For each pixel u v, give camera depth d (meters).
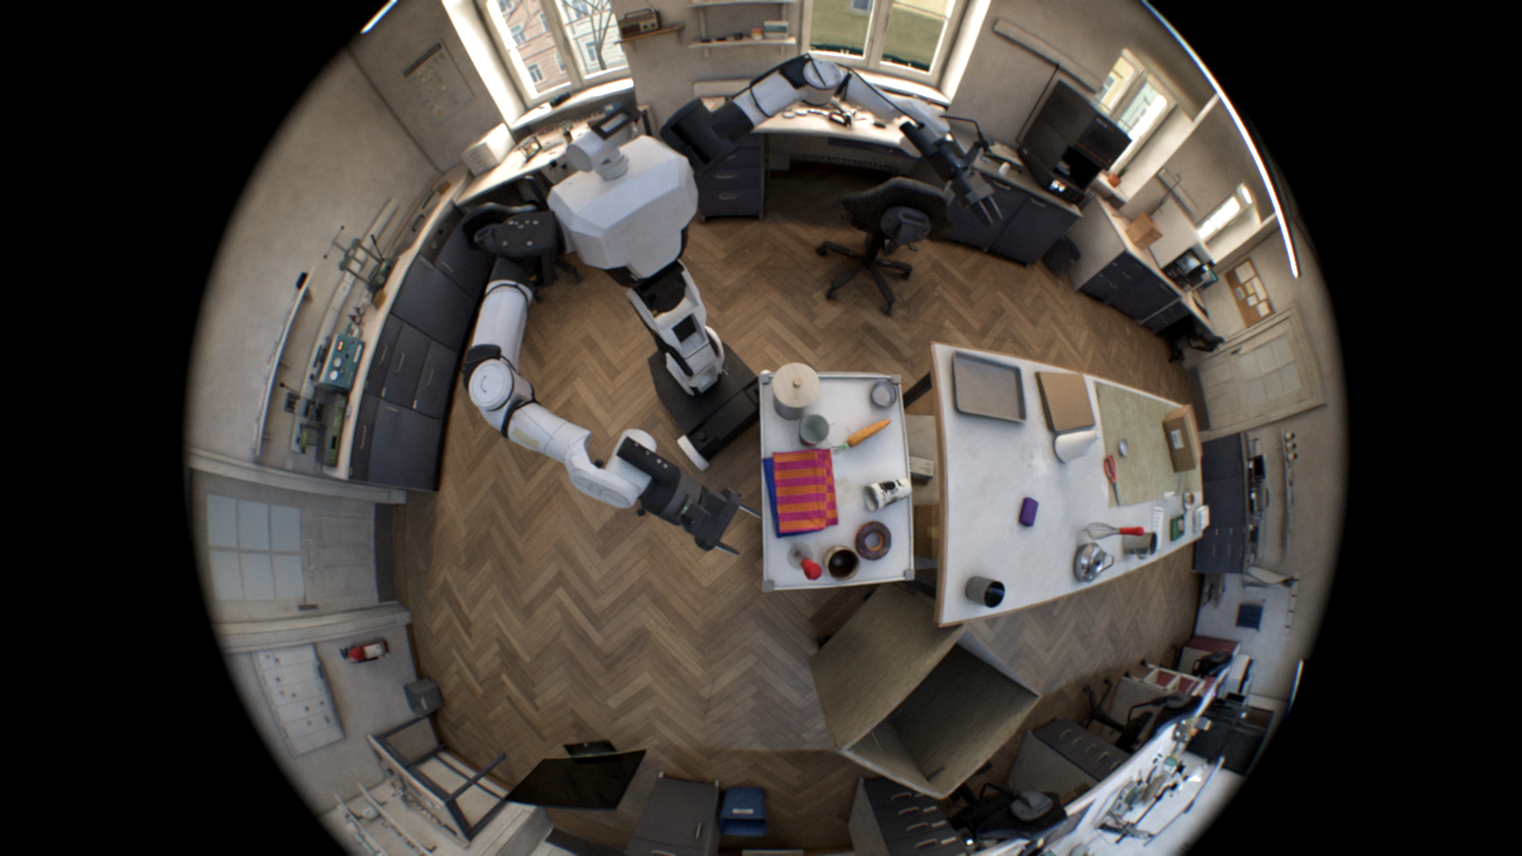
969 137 1.340
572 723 1.413
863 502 0.848
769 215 2.063
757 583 1.619
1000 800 0.799
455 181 1.212
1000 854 0.419
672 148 0.462
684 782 1.278
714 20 0.786
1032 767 1.086
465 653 1.459
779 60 1.108
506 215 1.131
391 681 1.000
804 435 0.875
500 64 0.690
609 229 0.453
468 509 1.664
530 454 1.737
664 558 1.639
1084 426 0.867
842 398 0.900
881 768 0.678
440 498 1.672
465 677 1.415
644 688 1.492
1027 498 0.824
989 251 2.043
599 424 1.771
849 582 0.809
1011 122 1.150
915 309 1.916
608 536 1.656
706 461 1.620
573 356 1.853
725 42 0.890
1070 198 1.212
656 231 0.538
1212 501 1.306
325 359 0.673
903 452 0.872
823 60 0.337
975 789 1.261
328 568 0.801
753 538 1.662
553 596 1.582
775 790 1.346
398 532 1.601
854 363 1.838
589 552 1.638
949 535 0.829
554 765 1.199
